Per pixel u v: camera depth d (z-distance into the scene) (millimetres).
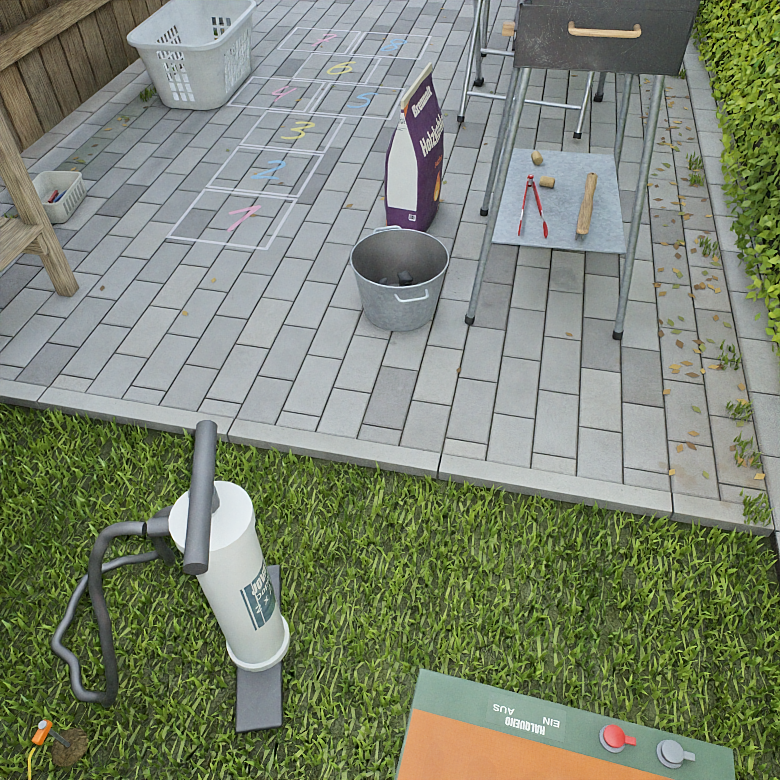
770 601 1271
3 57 2152
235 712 1117
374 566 1341
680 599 1278
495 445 1513
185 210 2212
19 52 2214
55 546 1385
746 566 1331
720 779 1040
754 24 2225
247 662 1146
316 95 2816
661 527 1395
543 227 1658
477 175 2342
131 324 1819
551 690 1173
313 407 1600
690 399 1601
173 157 2463
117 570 1333
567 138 2519
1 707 1167
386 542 1380
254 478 1491
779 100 1842
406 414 1586
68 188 2291
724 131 2378
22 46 2223
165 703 1161
